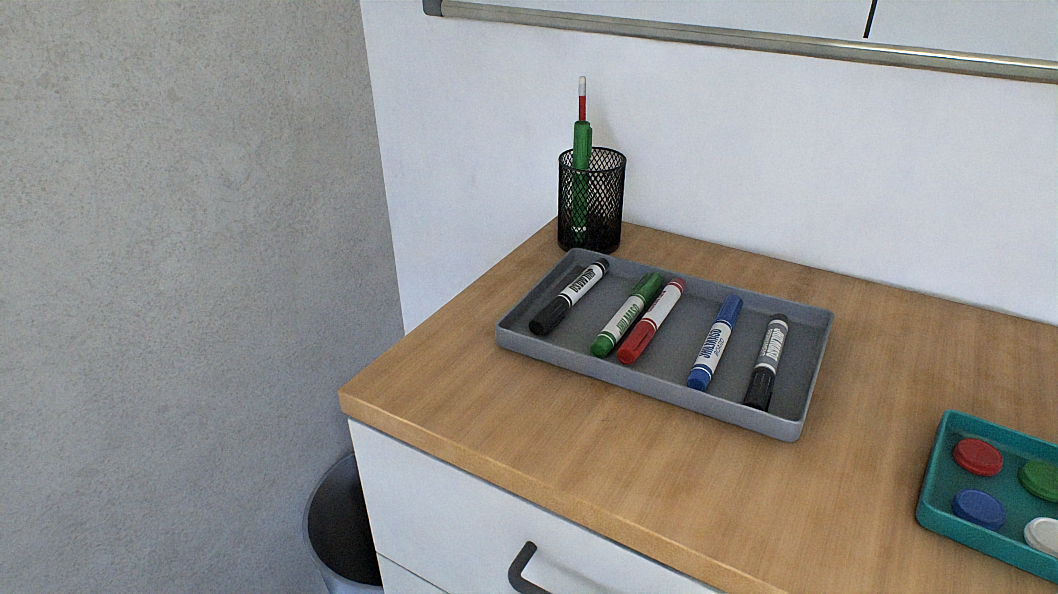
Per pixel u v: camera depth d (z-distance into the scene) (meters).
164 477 0.799
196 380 0.801
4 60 0.550
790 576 0.397
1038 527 0.411
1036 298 0.620
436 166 0.927
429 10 0.788
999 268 0.624
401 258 1.058
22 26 0.554
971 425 0.485
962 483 0.451
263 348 0.879
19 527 0.665
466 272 0.997
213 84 0.716
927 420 0.508
